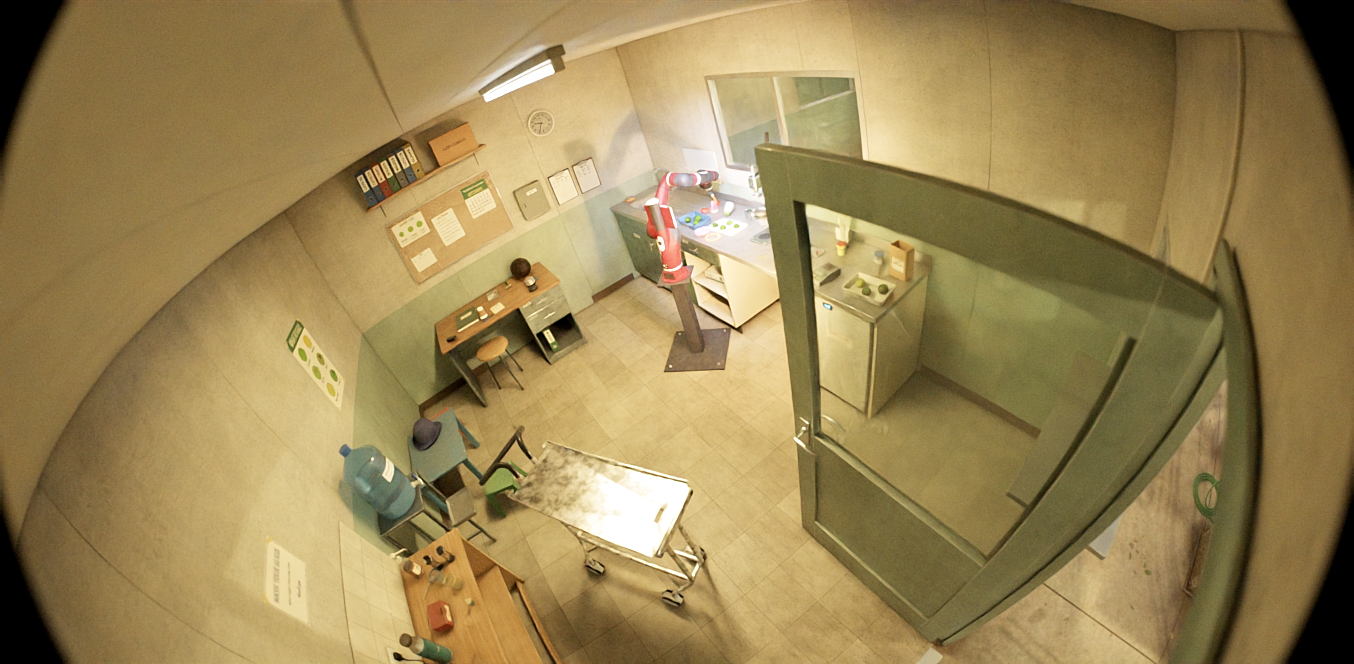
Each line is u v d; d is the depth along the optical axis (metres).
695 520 2.435
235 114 0.148
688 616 1.973
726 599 2.002
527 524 2.672
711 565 2.182
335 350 2.551
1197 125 0.384
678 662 1.777
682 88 3.216
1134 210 1.038
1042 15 0.944
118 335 0.340
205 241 0.519
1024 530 0.745
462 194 3.404
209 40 0.062
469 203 3.475
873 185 0.735
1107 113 0.949
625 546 1.457
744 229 3.158
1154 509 1.298
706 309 3.853
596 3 0.490
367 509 1.823
